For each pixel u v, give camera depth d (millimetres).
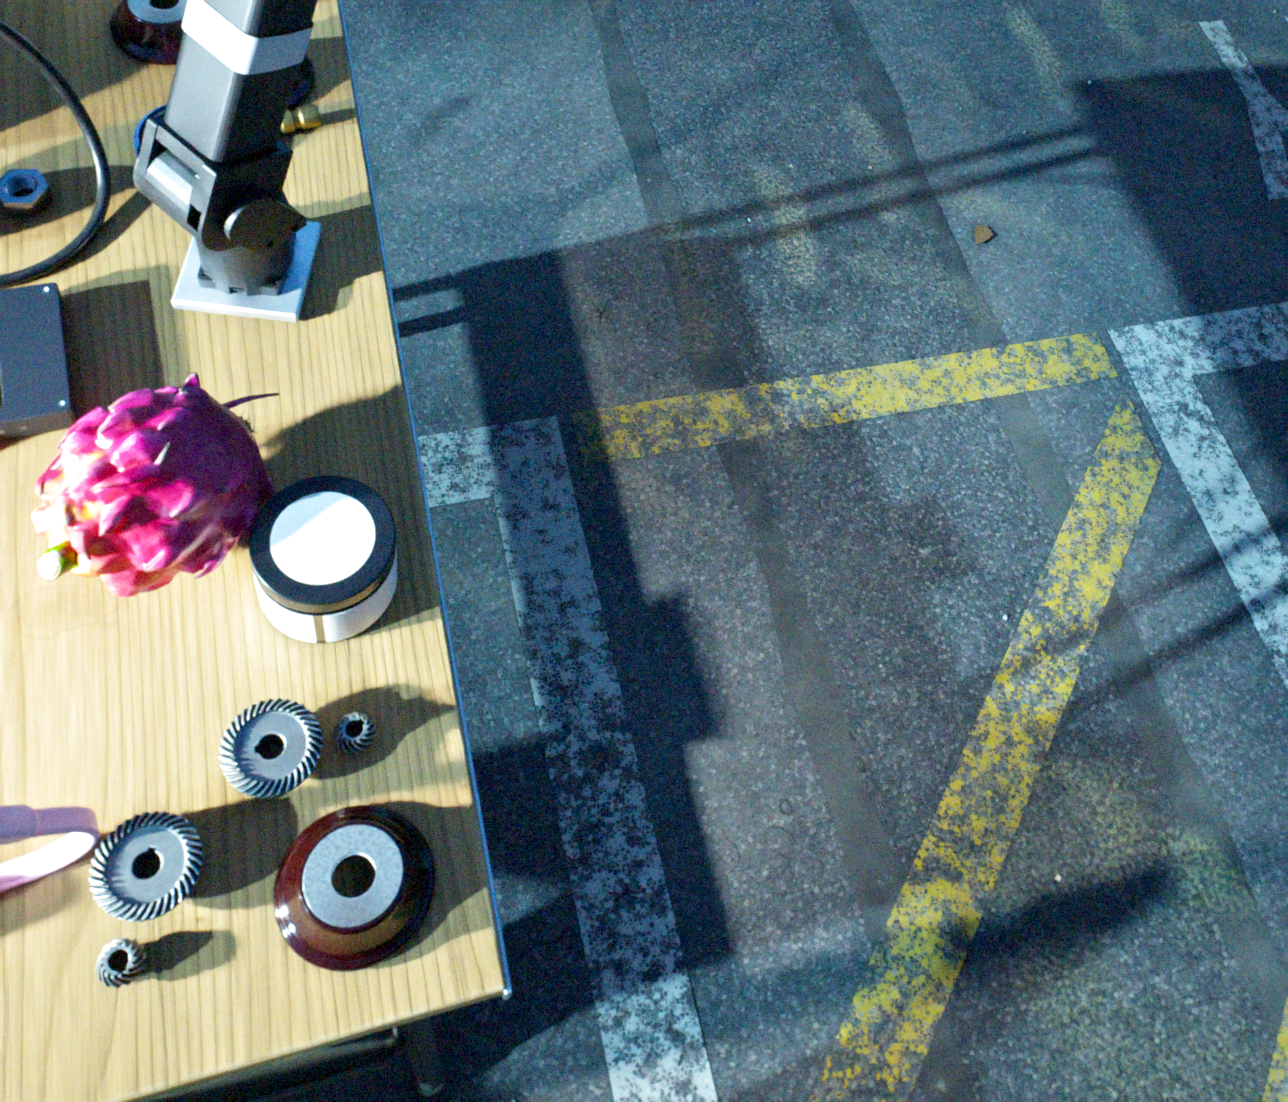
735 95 2190
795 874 1508
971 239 2112
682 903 1467
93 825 686
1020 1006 1476
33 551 802
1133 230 2195
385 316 944
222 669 785
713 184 2070
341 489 795
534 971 1400
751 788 1553
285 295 925
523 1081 1342
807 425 1852
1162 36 2500
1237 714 1732
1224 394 2034
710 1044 1394
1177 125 2365
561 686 1576
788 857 1517
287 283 931
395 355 927
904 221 2106
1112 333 2058
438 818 762
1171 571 1835
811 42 2299
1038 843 1584
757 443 1820
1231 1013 1516
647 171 2058
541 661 1588
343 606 765
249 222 830
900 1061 1420
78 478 722
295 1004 696
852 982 1456
